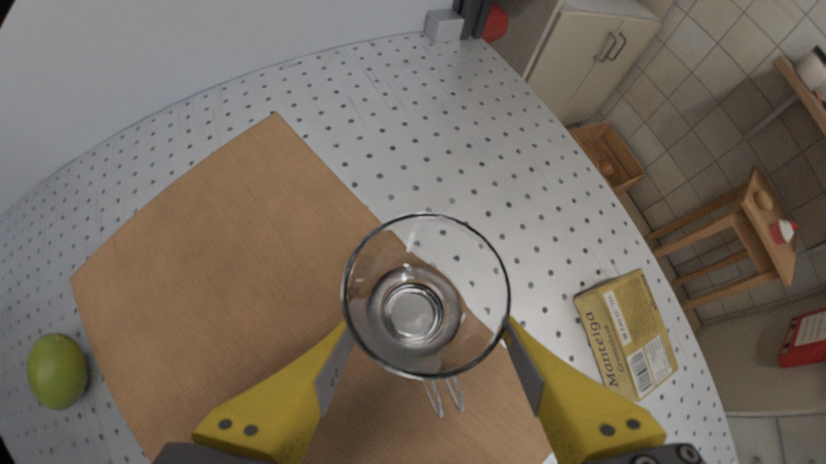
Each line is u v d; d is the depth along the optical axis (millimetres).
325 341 125
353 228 253
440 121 318
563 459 70
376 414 199
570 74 840
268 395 84
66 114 193
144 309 198
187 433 167
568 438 70
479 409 209
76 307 184
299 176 266
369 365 213
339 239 248
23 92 133
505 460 194
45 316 170
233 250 231
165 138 269
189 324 202
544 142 327
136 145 261
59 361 128
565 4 583
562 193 302
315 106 306
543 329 243
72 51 152
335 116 303
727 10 517
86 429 143
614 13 650
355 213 259
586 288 263
